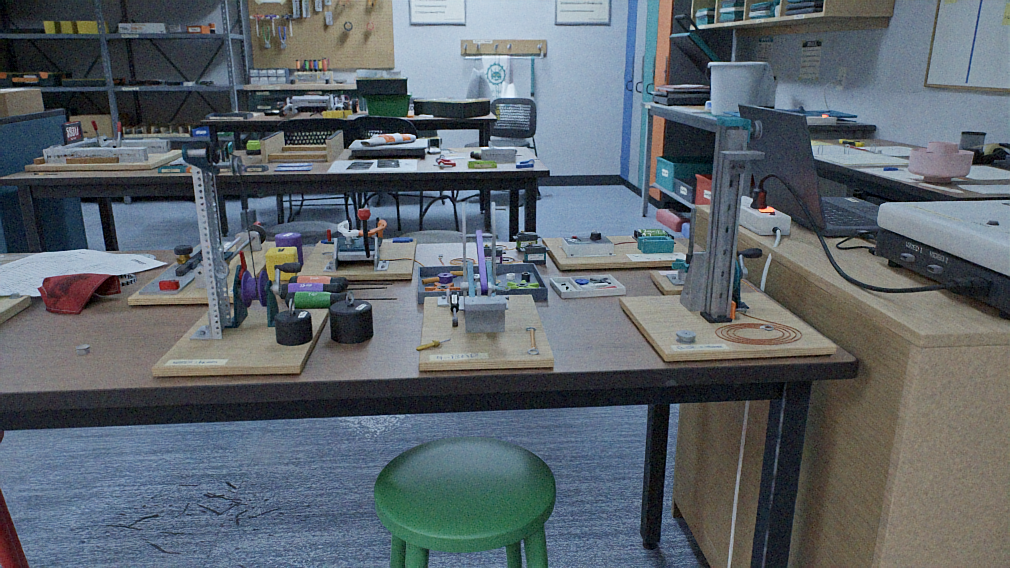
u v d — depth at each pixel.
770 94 4.225
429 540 1.086
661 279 1.247
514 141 5.886
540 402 0.984
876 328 0.971
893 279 1.093
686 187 4.523
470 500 1.164
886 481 0.959
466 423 2.341
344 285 1.233
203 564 1.696
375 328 1.072
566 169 6.513
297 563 1.698
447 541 1.079
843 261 1.188
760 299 1.144
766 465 1.062
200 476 2.050
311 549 1.746
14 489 1.992
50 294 1.142
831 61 3.855
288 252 1.292
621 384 0.933
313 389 0.901
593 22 6.153
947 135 2.998
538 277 1.269
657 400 0.998
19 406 0.876
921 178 2.343
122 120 5.873
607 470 2.074
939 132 3.045
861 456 1.014
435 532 1.085
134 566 1.690
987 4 2.746
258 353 0.942
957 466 0.939
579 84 6.305
